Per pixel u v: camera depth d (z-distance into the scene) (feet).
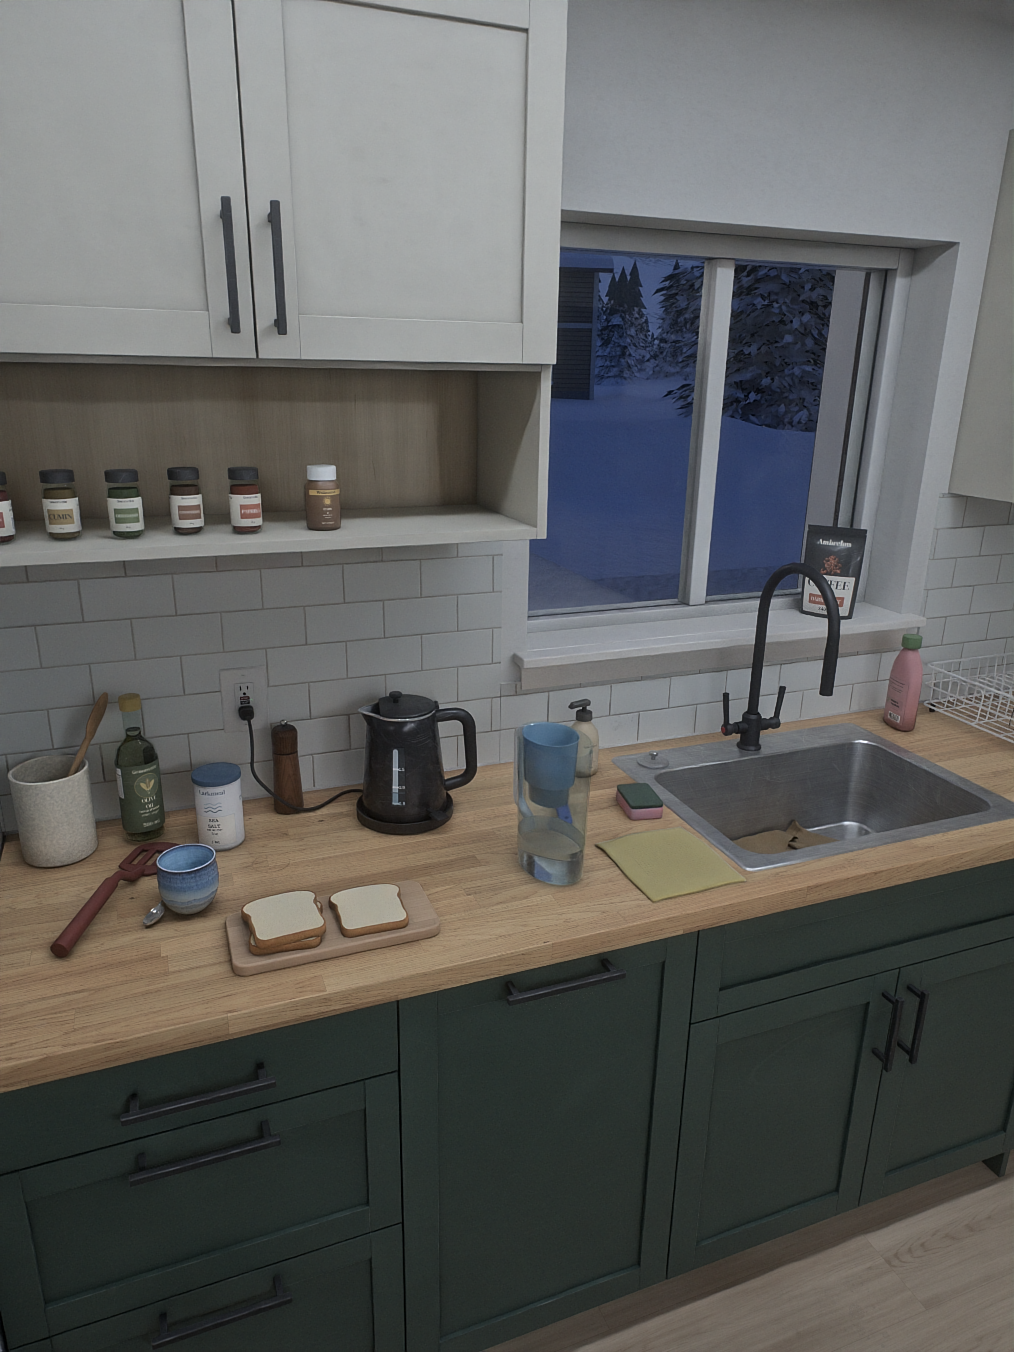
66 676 5.223
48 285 3.768
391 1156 4.553
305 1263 4.558
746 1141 5.569
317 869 5.037
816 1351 5.593
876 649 7.421
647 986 4.881
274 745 5.530
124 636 5.272
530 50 4.144
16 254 3.698
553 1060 4.793
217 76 3.743
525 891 4.857
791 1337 5.670
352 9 3.868
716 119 5.655
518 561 6.061
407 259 4.243
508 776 6.230
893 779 6.740
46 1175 3.894
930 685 7.767
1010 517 7.519
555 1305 5.340
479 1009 4.512
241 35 3.731
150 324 3.920
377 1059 4.344
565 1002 4.703
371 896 4.602
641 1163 5.283
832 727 7.172
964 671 7.865
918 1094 6.073
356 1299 4.790
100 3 3.558
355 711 5.931
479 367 4.555
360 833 5.434
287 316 4.105
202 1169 4.201
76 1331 4.185
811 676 7.256
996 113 6.362
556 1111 4.912
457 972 4.272
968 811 6.141
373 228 4.150
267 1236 4.438
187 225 3.883
